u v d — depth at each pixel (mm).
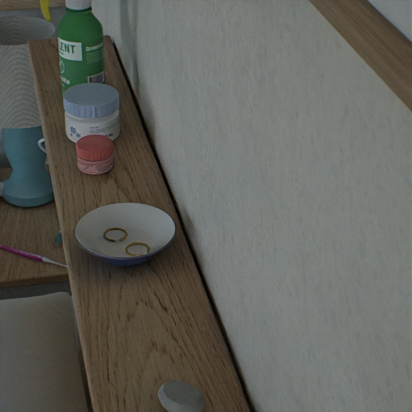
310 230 553
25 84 1634
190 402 721
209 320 830
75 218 962
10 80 1627
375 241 454
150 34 1048
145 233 929
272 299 656
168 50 949
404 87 363
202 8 773
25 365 1230
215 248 828
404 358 435
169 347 797
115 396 744
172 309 841
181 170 951
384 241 443
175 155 976
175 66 920
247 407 740
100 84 1114
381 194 440
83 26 1137
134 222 939
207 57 775
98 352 788
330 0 432
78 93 1091
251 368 742
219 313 842
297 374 614
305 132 542
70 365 1301
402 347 436
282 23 562
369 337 476
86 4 1132
